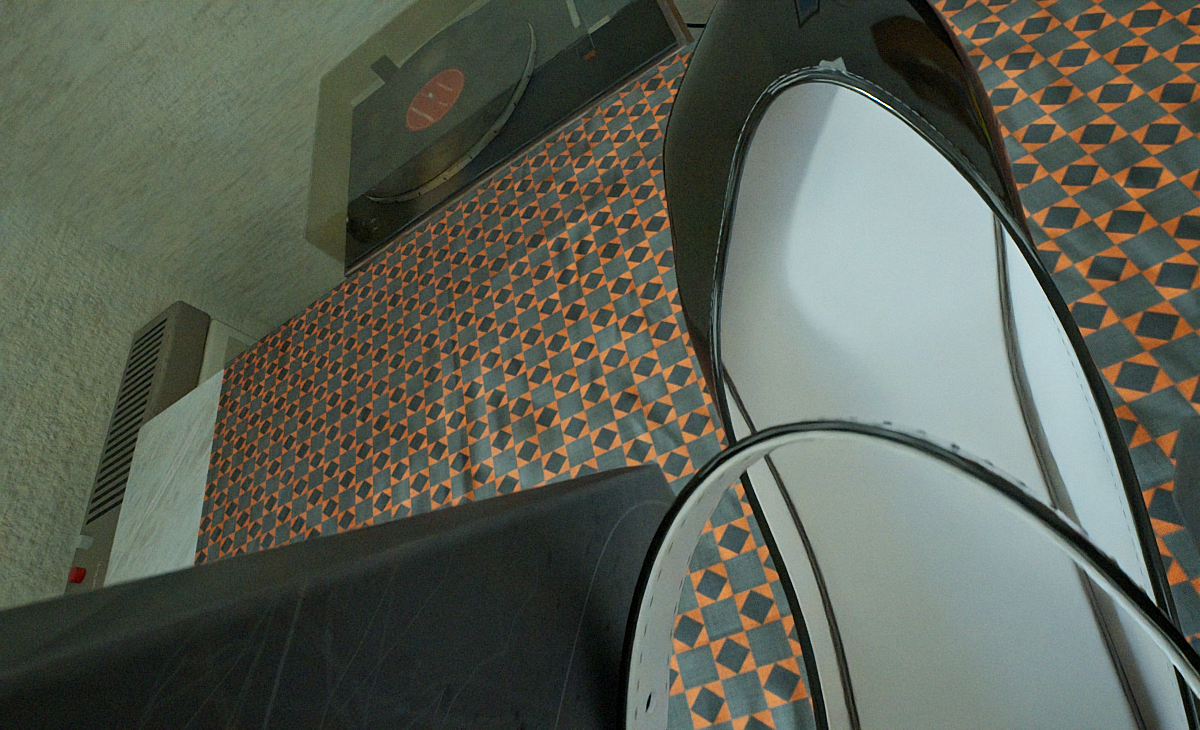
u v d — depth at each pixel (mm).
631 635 60
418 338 478
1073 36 307
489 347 433
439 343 463
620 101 471
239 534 495
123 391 993
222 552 498
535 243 453
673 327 360
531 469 371
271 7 892
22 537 849
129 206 1101
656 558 59
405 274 523
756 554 285
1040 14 321
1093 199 272
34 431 917
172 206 1118
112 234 1139
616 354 374
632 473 73
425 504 404
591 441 357
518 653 51
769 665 263
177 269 1232
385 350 494
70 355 1008
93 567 811
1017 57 318
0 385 903
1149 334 241
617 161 444
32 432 914
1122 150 274
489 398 413
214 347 1052
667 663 66
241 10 887
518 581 52
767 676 262
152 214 1123
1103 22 302
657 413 343
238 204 1142
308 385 531
